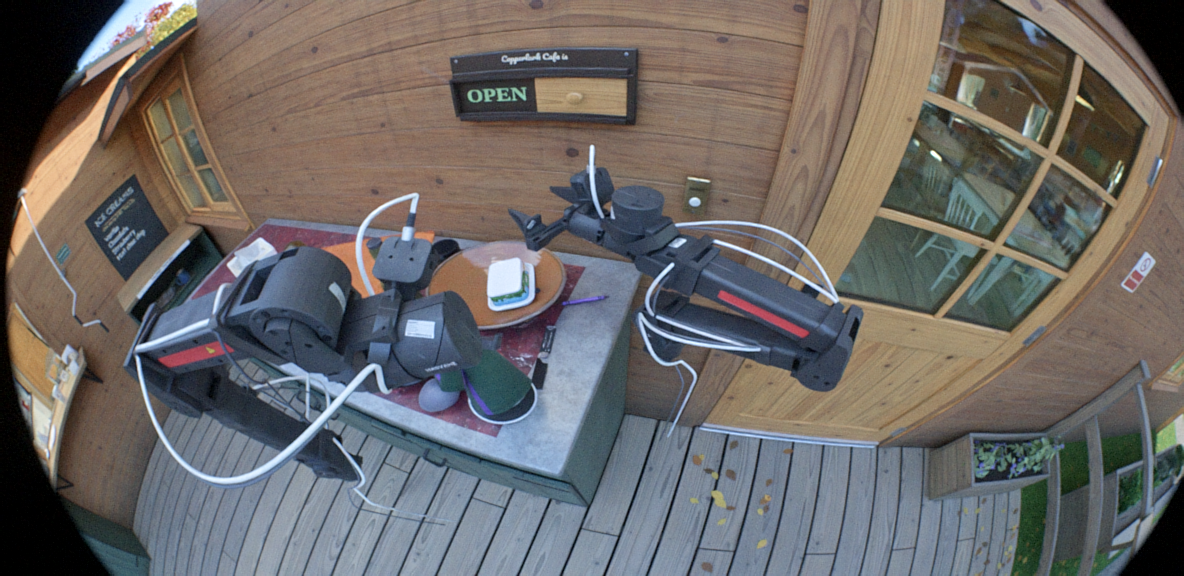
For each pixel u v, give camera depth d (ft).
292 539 3.294
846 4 0.998
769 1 1.160
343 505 3.978
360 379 0.674
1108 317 1.563
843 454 4.739
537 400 2.050
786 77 1.496
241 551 2.726
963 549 2.983
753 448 4.949
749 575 3.506
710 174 2.117
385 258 0.977
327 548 3.359
